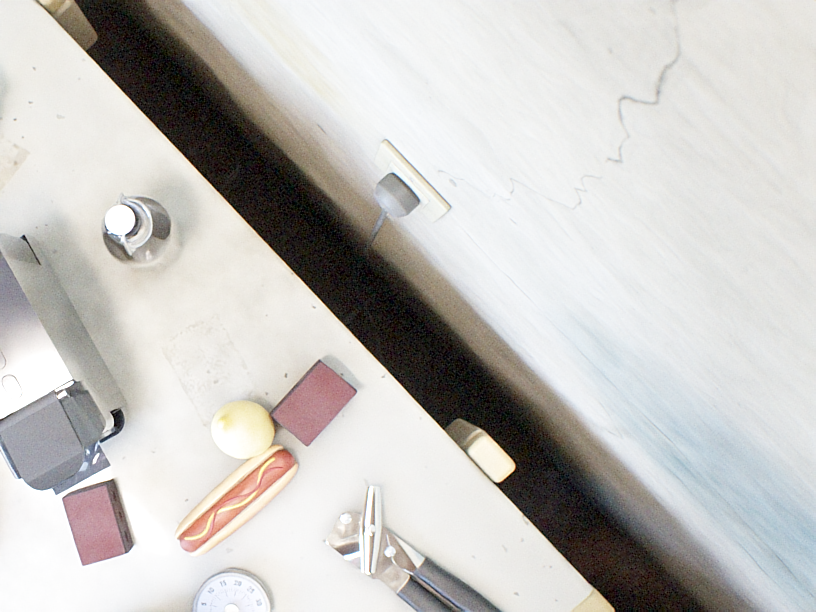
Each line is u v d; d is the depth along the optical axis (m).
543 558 1.463
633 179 0.644
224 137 2.380
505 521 1.467
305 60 1.169
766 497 0.988
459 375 2.347
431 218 1.228
